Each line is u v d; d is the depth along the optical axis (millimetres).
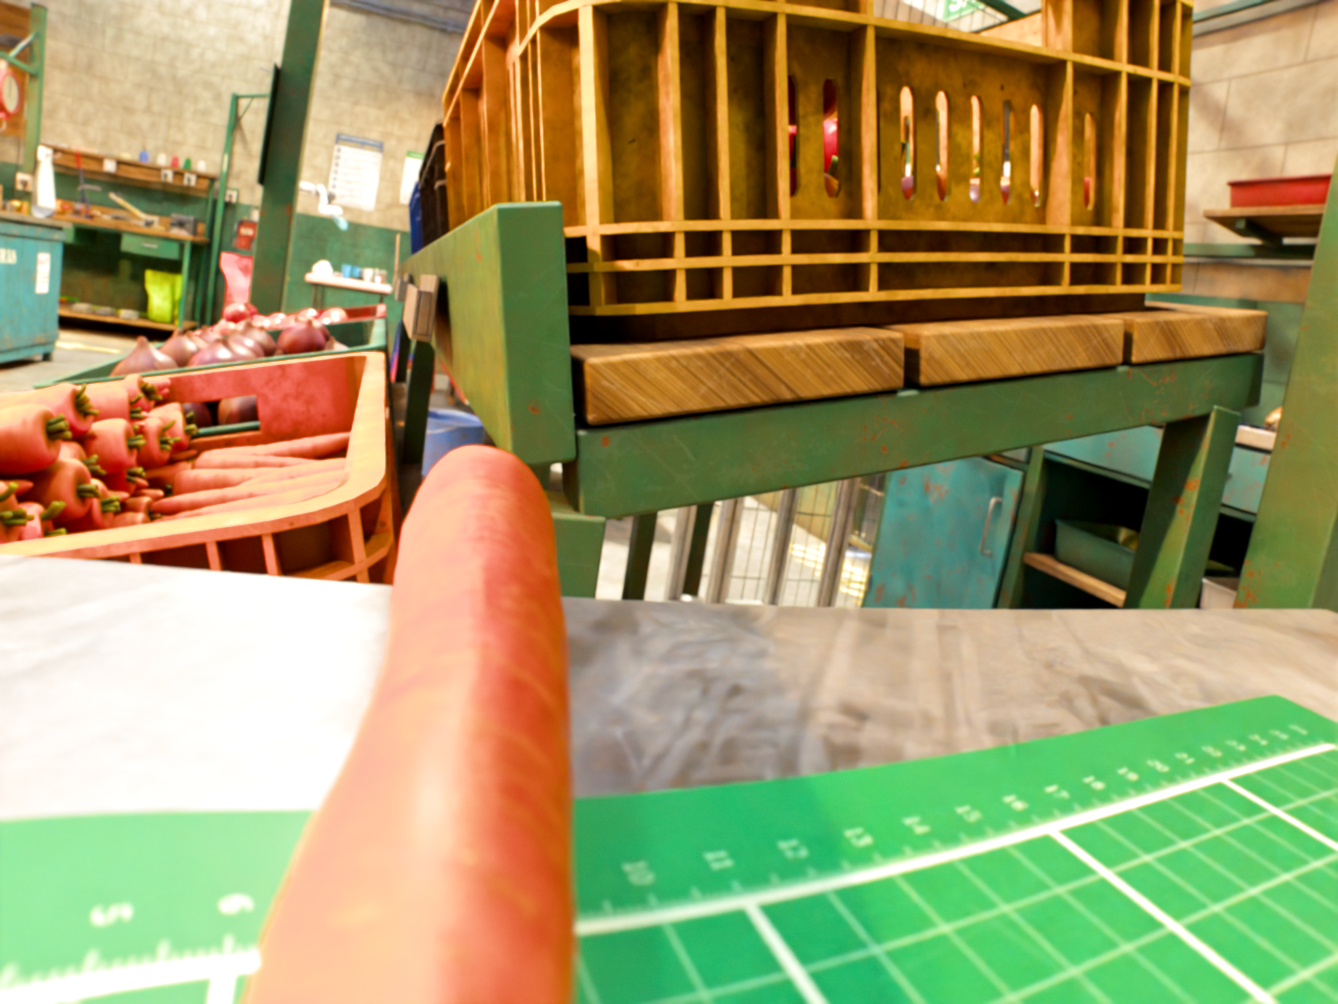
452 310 386
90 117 5700
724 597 1823
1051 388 321
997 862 89
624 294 279
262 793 80
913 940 73
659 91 263
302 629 121
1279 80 1833
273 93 1585
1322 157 1727
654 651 144
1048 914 80
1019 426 317
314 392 680
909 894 81
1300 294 1761
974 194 365
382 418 381
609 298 273
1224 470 386
